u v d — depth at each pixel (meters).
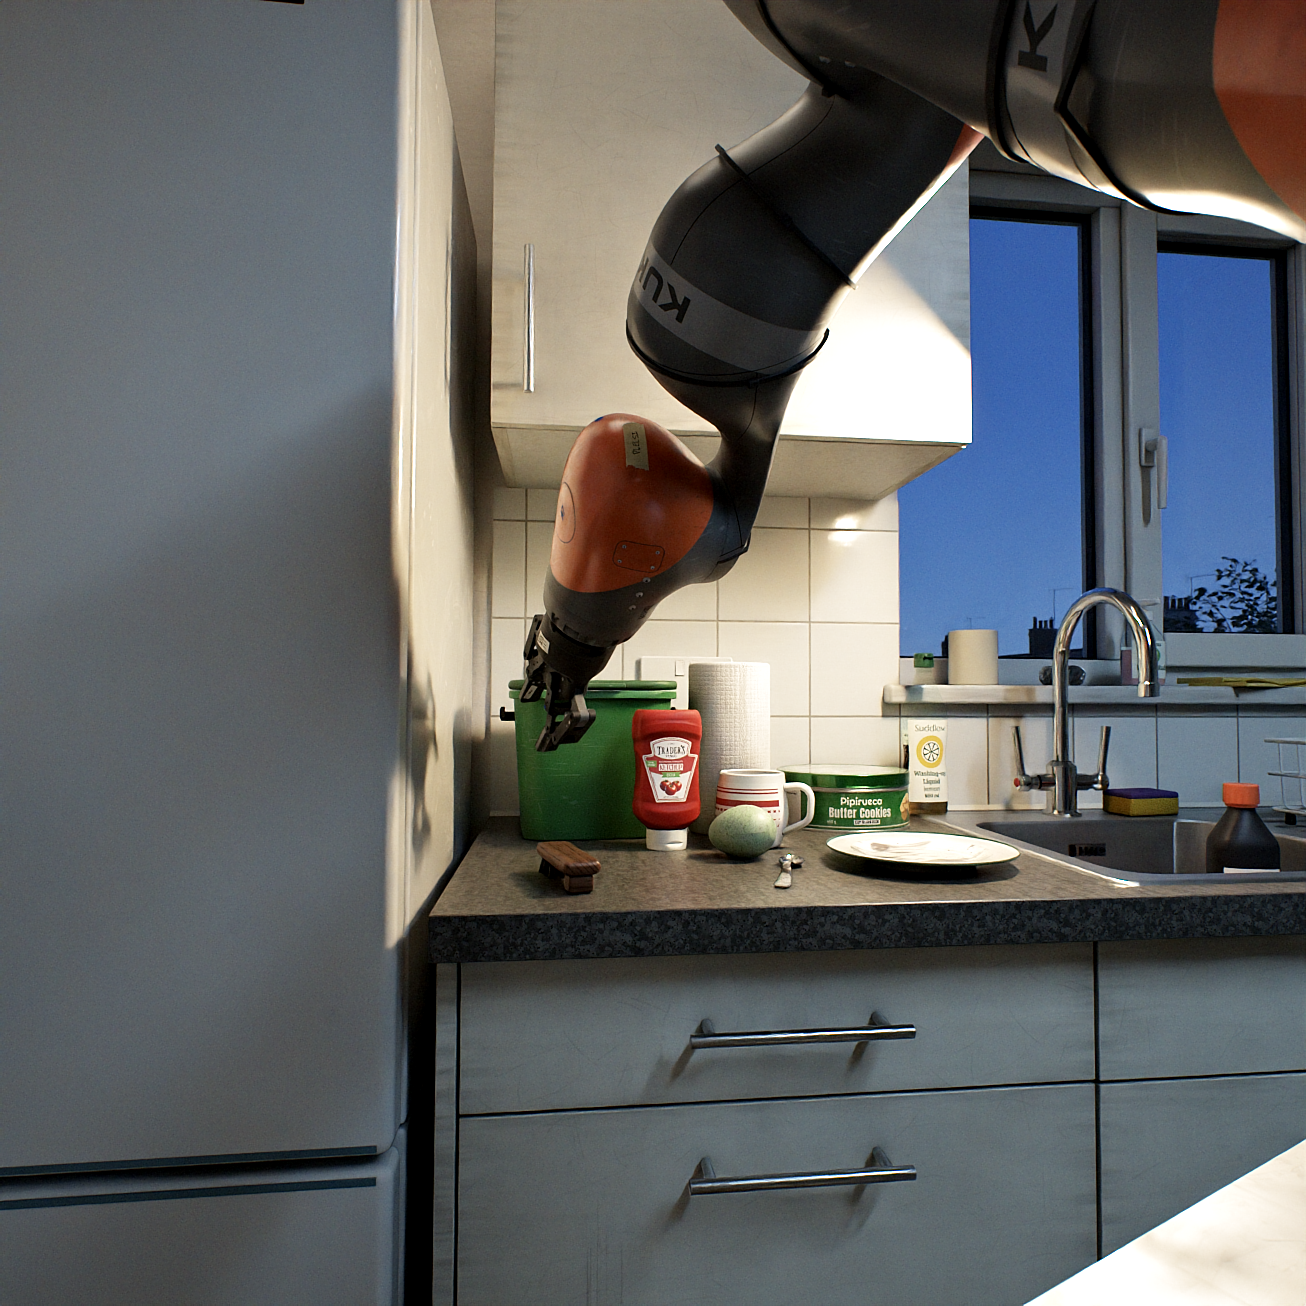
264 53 0.715
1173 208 0.333
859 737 1.372
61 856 0.675
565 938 0.721
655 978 0.769
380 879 0.704
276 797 0.697
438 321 0.917
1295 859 1.107
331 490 0.710
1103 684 1.568
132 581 0.689
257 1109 0.687
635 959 0.767
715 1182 0.728
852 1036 0.745
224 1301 0.679
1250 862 1.063
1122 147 0.312
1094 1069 0.817
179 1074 0.681
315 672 0.704
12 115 0.689
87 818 0.679
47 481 0.683
